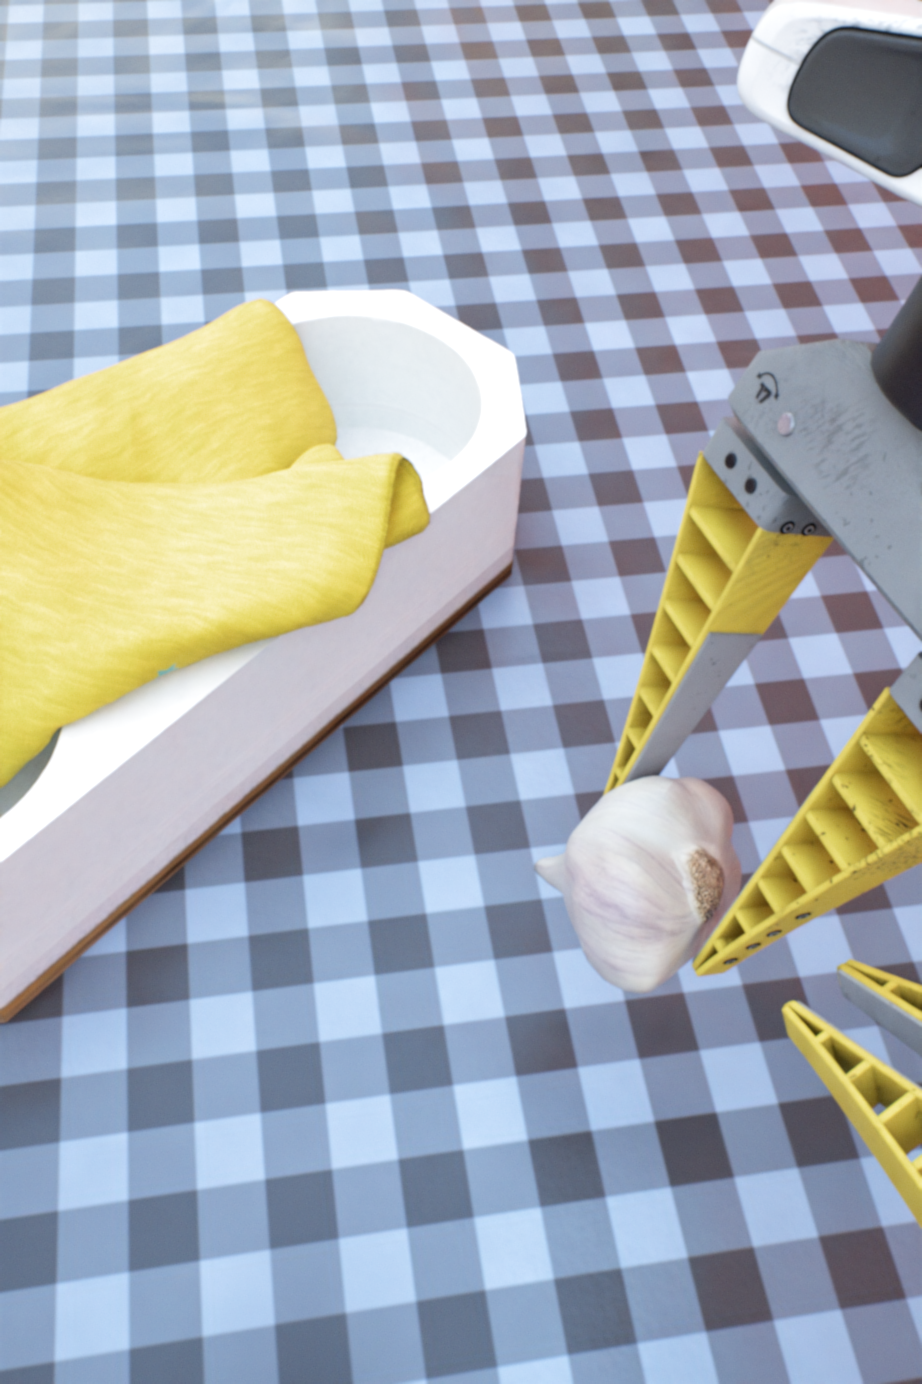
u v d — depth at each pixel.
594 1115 0.475
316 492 0.492
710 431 0.689
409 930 0.515
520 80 0.881
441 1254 0.445
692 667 0.385
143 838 0.490
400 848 0.536
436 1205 0.455
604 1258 0.447
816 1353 0.432
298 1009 0.494
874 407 0.311
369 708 0.576
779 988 0.507
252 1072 0.479
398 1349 0.428
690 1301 0.440
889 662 0.603
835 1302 0.442
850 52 0.252
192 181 0.799
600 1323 0.435
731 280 0.764
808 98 0.259
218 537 0.486
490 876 0.530
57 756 0.450
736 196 0.813
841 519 0.319
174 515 0.493
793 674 0.597
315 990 0.498
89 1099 0.471
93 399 0.522
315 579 0.474
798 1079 0.486
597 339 0.728
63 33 0.891
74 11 0.908
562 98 0.870
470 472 0.539
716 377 0.714
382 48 0.897
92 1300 0.433
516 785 0.556
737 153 0.841
